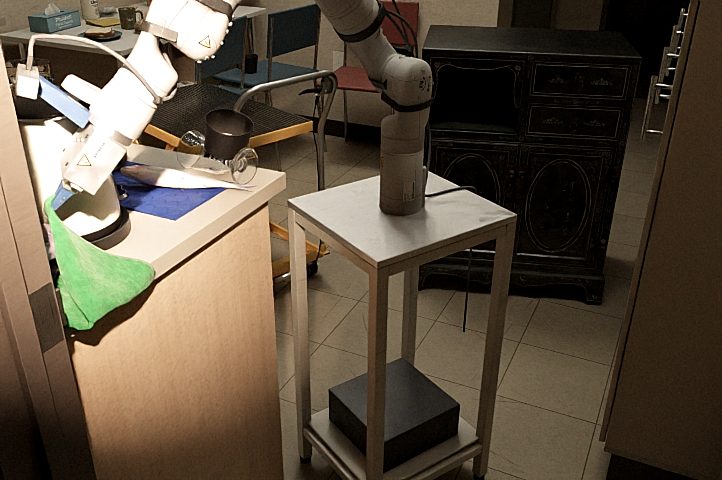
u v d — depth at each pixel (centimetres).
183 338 122.3
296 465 195.8
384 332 145.6
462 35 255.4
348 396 183.2
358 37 131.7
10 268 76.2
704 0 135.2
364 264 141.2
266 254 142.5
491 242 266.7
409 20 379.7
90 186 96.0
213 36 95.8
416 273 192.2
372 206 159.0
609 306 267.8
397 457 174.1
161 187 132.1
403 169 149.9
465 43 243.8
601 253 260.9
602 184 249.3
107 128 95.6
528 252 266.3
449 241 146.3
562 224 259.8
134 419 114.5
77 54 391.4
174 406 124.0
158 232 116.8
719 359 163.4
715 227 151.6
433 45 240.8
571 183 252.2
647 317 166.6
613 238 317.1
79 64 394.0
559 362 237.3
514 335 250.8
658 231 157.2
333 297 272.2
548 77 235.7
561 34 258.0
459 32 260.0
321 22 407.4
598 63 231.2
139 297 109.5
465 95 281.5
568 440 205.0
